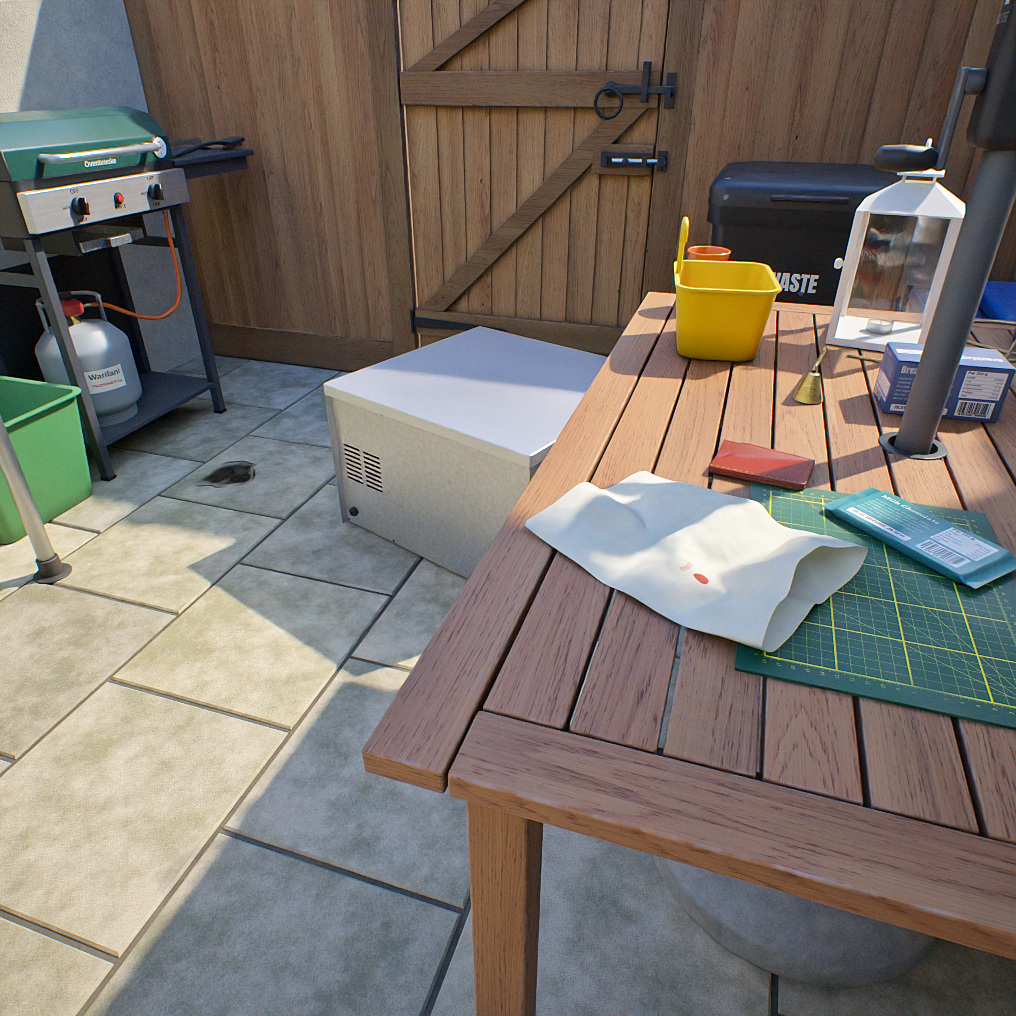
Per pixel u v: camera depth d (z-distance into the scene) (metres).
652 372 1.055
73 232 2.062
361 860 1.192
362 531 2.046
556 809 0.434
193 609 1.750
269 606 1.759
